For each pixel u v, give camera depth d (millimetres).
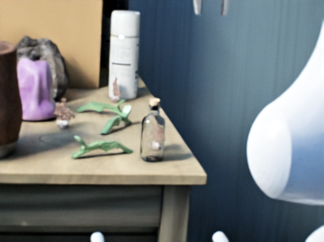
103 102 1630
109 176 1132
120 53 1643
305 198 711
